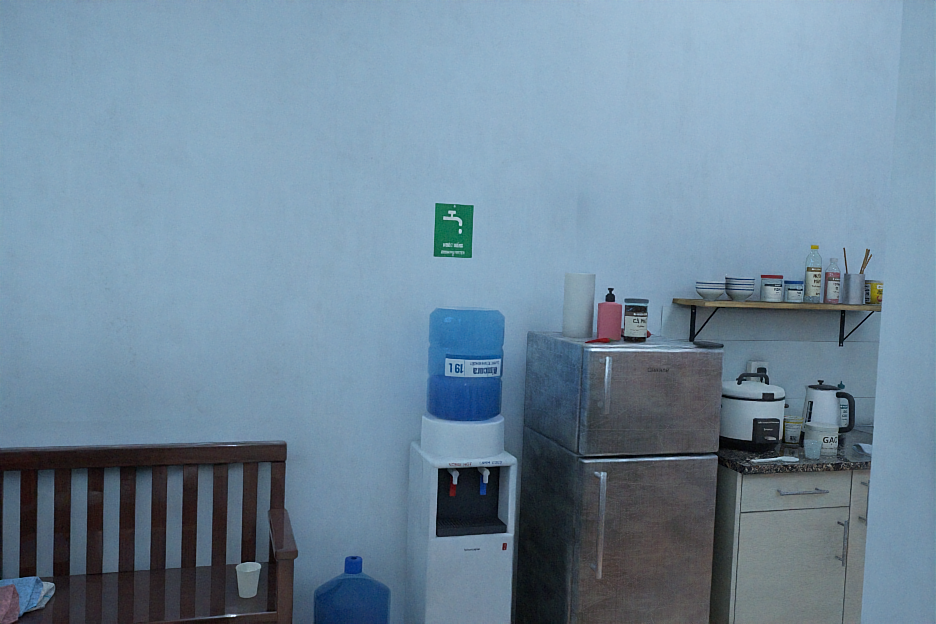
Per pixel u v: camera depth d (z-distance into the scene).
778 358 3.569
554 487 2.876
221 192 2.863
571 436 2.748
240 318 2.910
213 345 2.889
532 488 3.075
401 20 3.004
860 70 3.598
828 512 3.015
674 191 3.374
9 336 2.702
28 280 2.707
